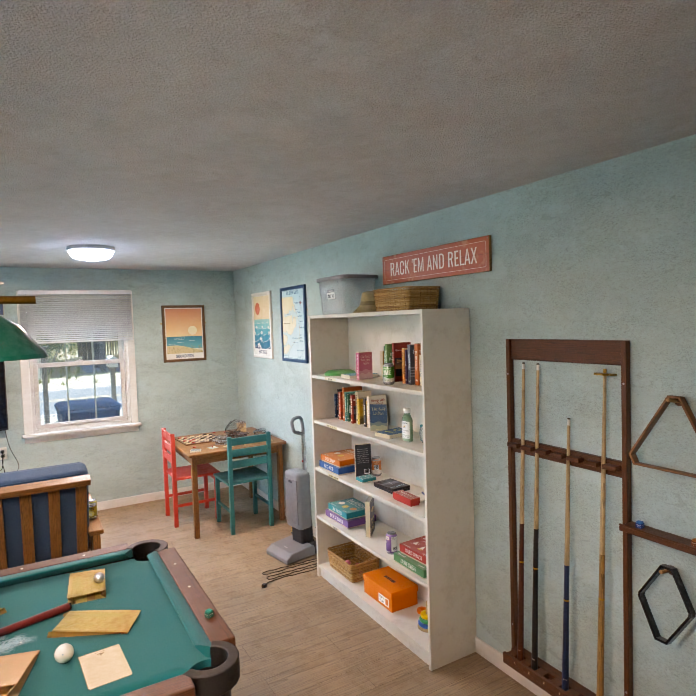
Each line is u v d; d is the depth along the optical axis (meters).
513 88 1.483
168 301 5.895
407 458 3.490
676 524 2.047
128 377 5.713
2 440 5.174
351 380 3.460
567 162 2.223
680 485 2.027
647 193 2.077
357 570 3.843
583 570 2.408
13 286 5.188
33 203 2.631
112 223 3.194
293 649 3.103
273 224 3.395
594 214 2.274
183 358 5.975
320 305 4.431
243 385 6.134
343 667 2.927
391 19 1.123
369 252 3.765
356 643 3.141
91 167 2.079
